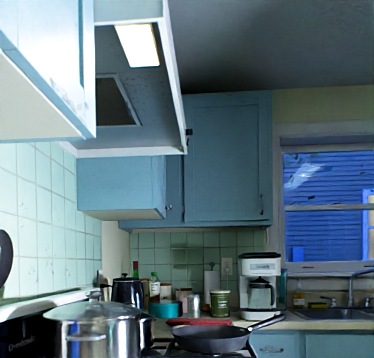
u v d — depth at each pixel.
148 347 1.153
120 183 1.390
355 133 2.247
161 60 0.790
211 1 1.518
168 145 1.352
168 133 1.229
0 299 0.881
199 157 2.026
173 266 2.368
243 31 1.716
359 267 2.370
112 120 1.110
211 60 1.957
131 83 0.888
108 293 1.862
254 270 1.729
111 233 1.934
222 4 1.536
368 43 1.823
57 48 0.480
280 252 2.311
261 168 1.992
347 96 2.255
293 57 1.938
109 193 1.395
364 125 2.239
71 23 0.532
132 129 1.189
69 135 0.599
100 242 1.720
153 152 1.366
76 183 1.405
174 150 1.359
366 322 1.680
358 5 1.553
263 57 1.935
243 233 2.325
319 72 2.094
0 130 0.573
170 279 2.371
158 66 0.814
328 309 2.150
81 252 1.457
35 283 1.062
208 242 2.345
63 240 1.274
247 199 2.010
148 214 1.539
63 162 1.282
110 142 1.311
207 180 2.026
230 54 1.903
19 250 0.973
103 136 1.249
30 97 0.463
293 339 1.730
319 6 1.556
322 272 2.338
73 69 0.538
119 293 1.501
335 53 1.906
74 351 0.729
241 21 1.645
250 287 1.799
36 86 0.440
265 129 1.985
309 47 1.850
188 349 1.100
